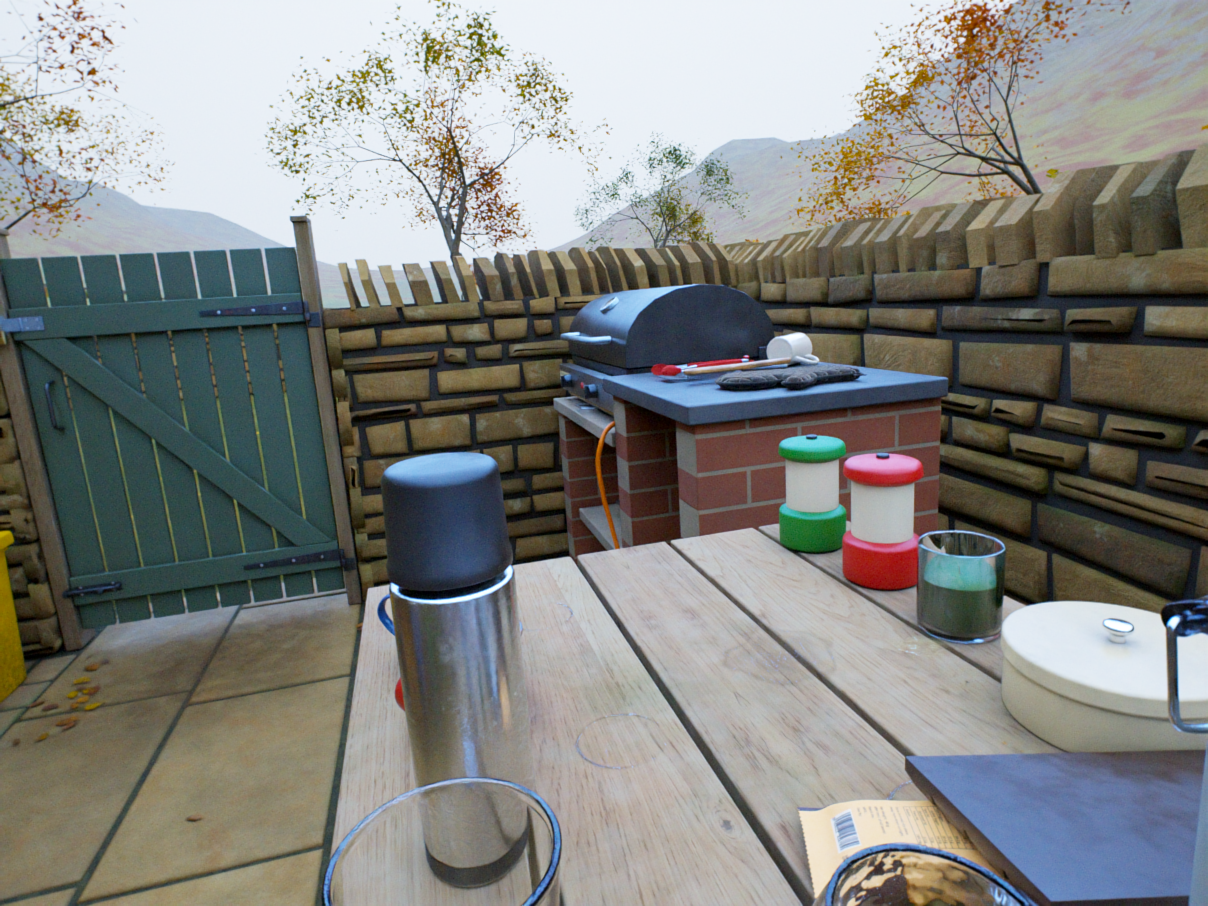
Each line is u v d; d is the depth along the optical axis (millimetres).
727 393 1450
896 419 1480
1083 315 1448
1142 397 1357
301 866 1466
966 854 416
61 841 1584
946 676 649
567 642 760
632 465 1843
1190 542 1323
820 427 1434
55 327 2348
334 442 2644
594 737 593
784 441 983
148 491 2527
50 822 1648
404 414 2674
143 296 2419
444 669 413
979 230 1712
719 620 788
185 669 2340
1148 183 1329
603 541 2332
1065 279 1493
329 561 2717
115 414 2458
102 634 2653
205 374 2511
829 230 2445
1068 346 1521
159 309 2419
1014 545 1711
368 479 2686
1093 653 550
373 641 792
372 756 586
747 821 511
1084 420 1489
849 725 587
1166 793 438
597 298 2620
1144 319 1358
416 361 2651
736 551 993
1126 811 417
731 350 2021
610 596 870
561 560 1002
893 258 2041
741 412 1359
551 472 2889
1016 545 1706
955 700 612
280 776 1760
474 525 407
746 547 1006
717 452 1382
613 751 573
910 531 837
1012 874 367
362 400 2634
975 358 1756
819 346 2406
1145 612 612
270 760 1827
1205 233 1232
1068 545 1560
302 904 1371
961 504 1858
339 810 525
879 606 811
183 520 2575
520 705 447
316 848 1524
